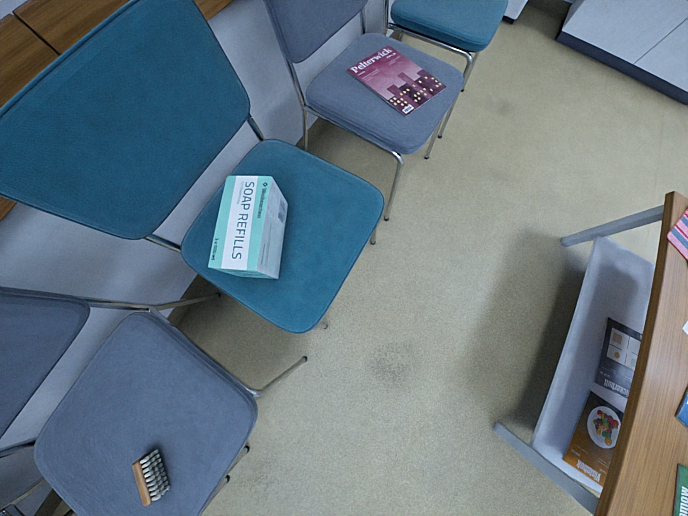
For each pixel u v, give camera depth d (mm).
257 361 914
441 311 973
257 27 568
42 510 687
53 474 401
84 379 452
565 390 732
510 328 954
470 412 869
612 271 844
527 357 923
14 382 336
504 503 781
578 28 1321
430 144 1057
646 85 1372
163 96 360
